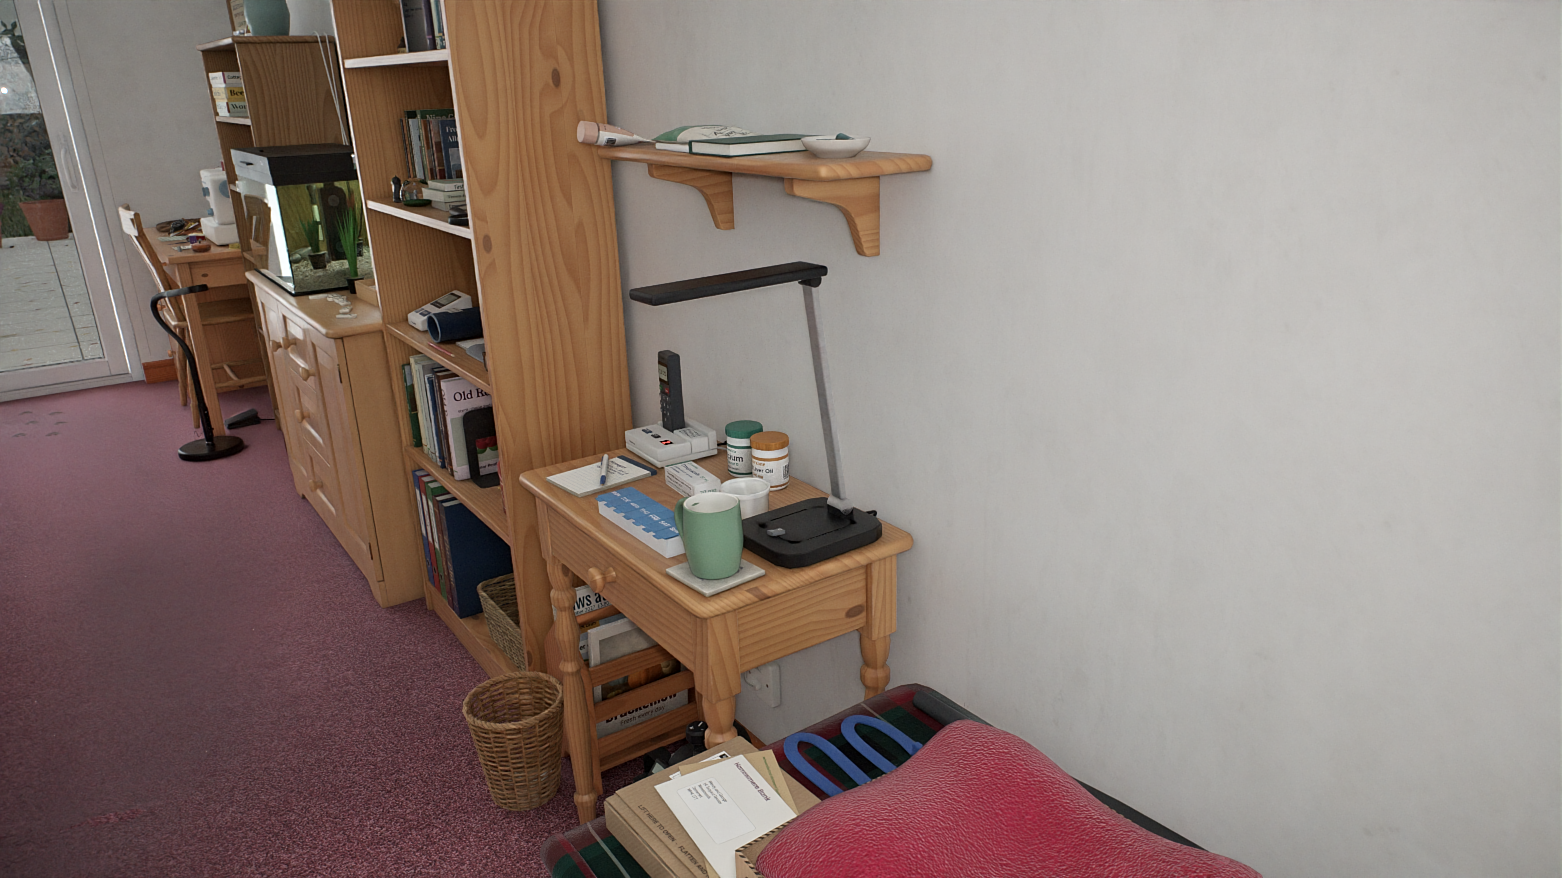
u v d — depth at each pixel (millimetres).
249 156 3158
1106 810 891
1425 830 1010
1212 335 1083
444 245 2670
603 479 1722
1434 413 922
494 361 2028
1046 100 1193
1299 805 1117
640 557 1476
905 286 1458
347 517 3053
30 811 2145
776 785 1193
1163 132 1080
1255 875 780
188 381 4489
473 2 1844
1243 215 1028
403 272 2631
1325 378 995
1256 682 1128
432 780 2191
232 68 4050
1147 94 1086
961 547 1477
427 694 2499
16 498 3808
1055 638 1363
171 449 4271
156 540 3411
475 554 2635
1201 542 1147
